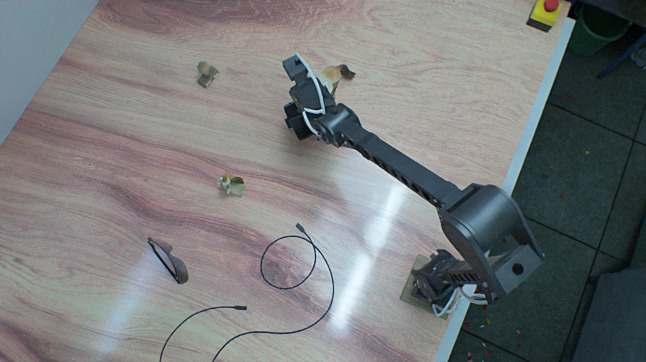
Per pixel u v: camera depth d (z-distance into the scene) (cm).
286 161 120.8
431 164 120.7
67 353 108.8
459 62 128.1
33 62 120.1
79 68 127.3
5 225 116.4
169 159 120.8
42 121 123.4
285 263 114.3
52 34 122.0
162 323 110.6
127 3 132.5
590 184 196.4
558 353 179.4
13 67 114.9
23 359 108.4
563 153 199.8
